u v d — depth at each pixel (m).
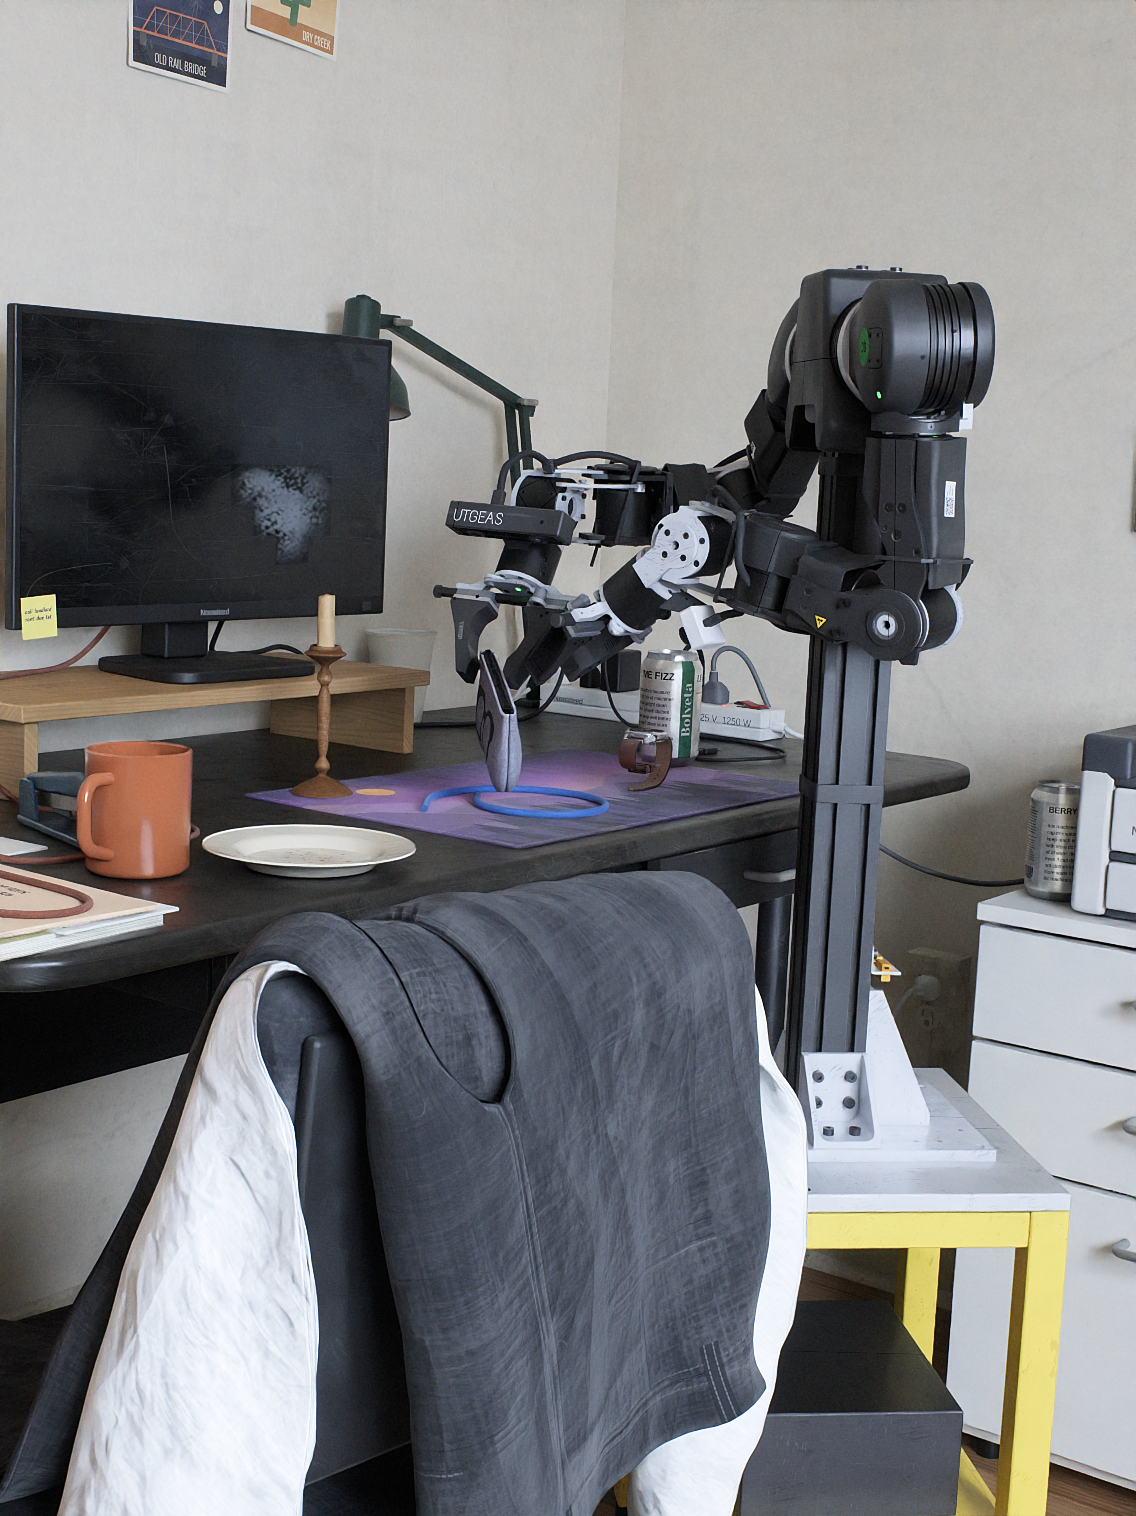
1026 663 2.617
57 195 2.164
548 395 2.853
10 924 1.359
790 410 1.888
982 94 2.582
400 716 2.309
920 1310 2.143
